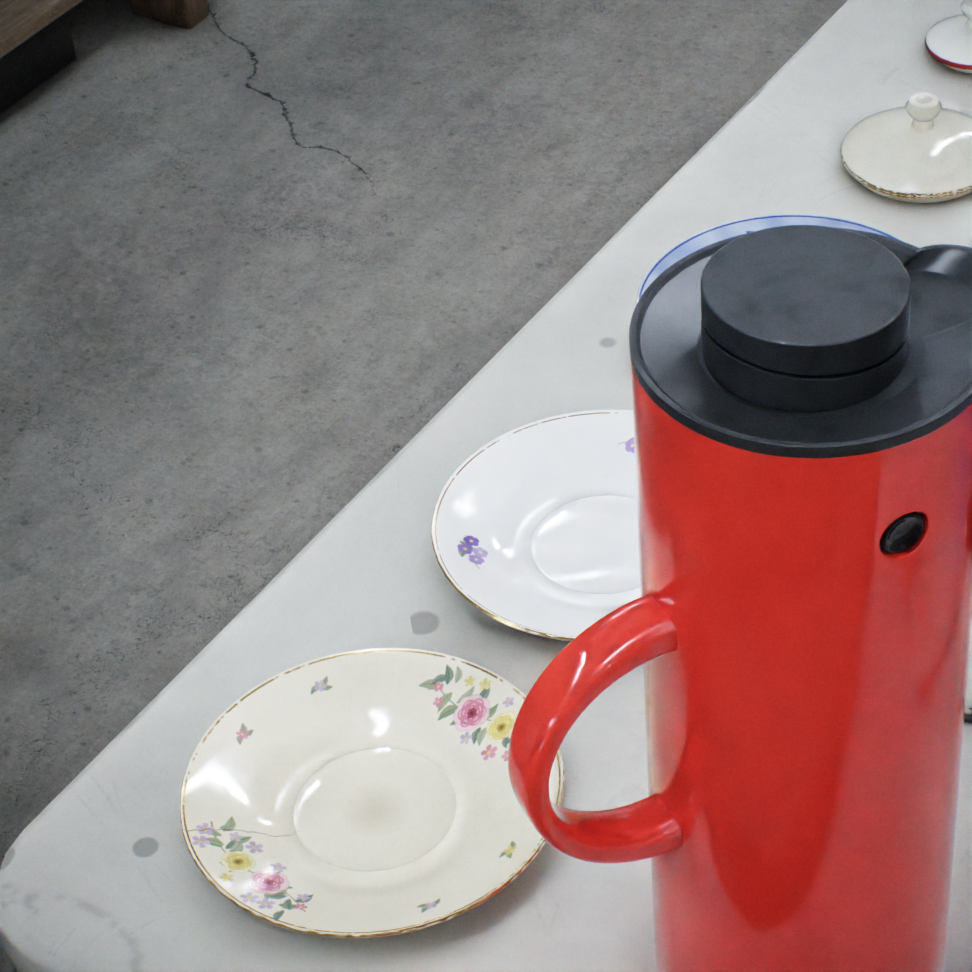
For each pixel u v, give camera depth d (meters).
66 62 2.833
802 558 0.671
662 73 2.741
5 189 2.647
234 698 0.994
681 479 0.675
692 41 2.789
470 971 0.881
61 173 2.664
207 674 1.006
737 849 0.756
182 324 2.440
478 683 0.966
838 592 0.678
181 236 2.558
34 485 2.264
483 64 2.780
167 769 0.966
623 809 0.776
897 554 0.677
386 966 0.886
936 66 1.325
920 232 1.209
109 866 0.930
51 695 2.054
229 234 2.555
